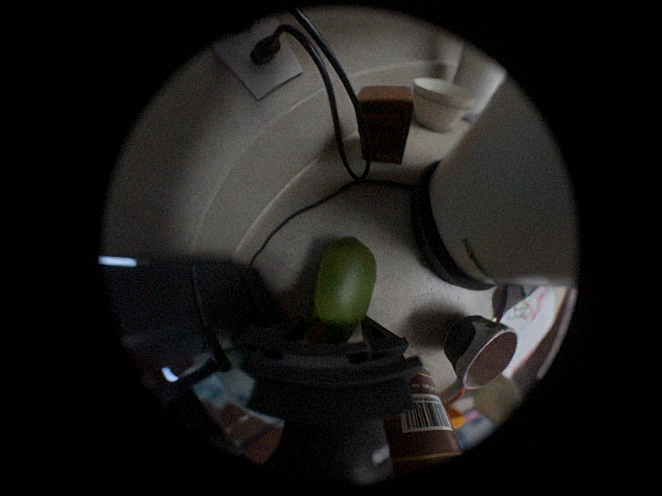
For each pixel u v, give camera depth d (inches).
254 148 3.89
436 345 3.61
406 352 4.03
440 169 2.80
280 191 7.30
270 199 7.28
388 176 5.42
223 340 4.30
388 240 5.10
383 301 4.81
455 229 2.50
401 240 4.93
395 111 2.51
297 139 4.90
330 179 6.37
